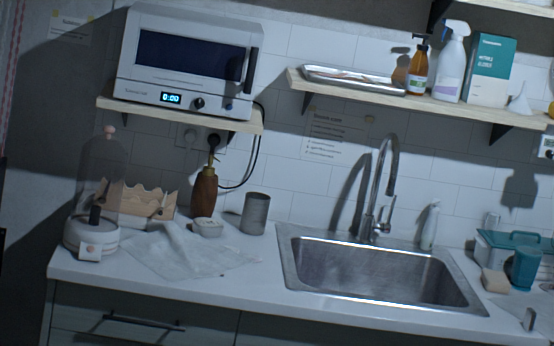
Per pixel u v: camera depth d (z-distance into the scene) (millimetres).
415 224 2832
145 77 2468
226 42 2472
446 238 2842
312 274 2706
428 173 2817
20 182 2770
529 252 2605
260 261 2447
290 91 2771
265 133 2781
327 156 2795
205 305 2231
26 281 2802
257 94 2768
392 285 2722
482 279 2573
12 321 2814
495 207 2839
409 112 2795
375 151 2802
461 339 2229
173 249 2378
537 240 2723
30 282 2803
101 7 2727
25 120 2751
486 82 2694
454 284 2554
